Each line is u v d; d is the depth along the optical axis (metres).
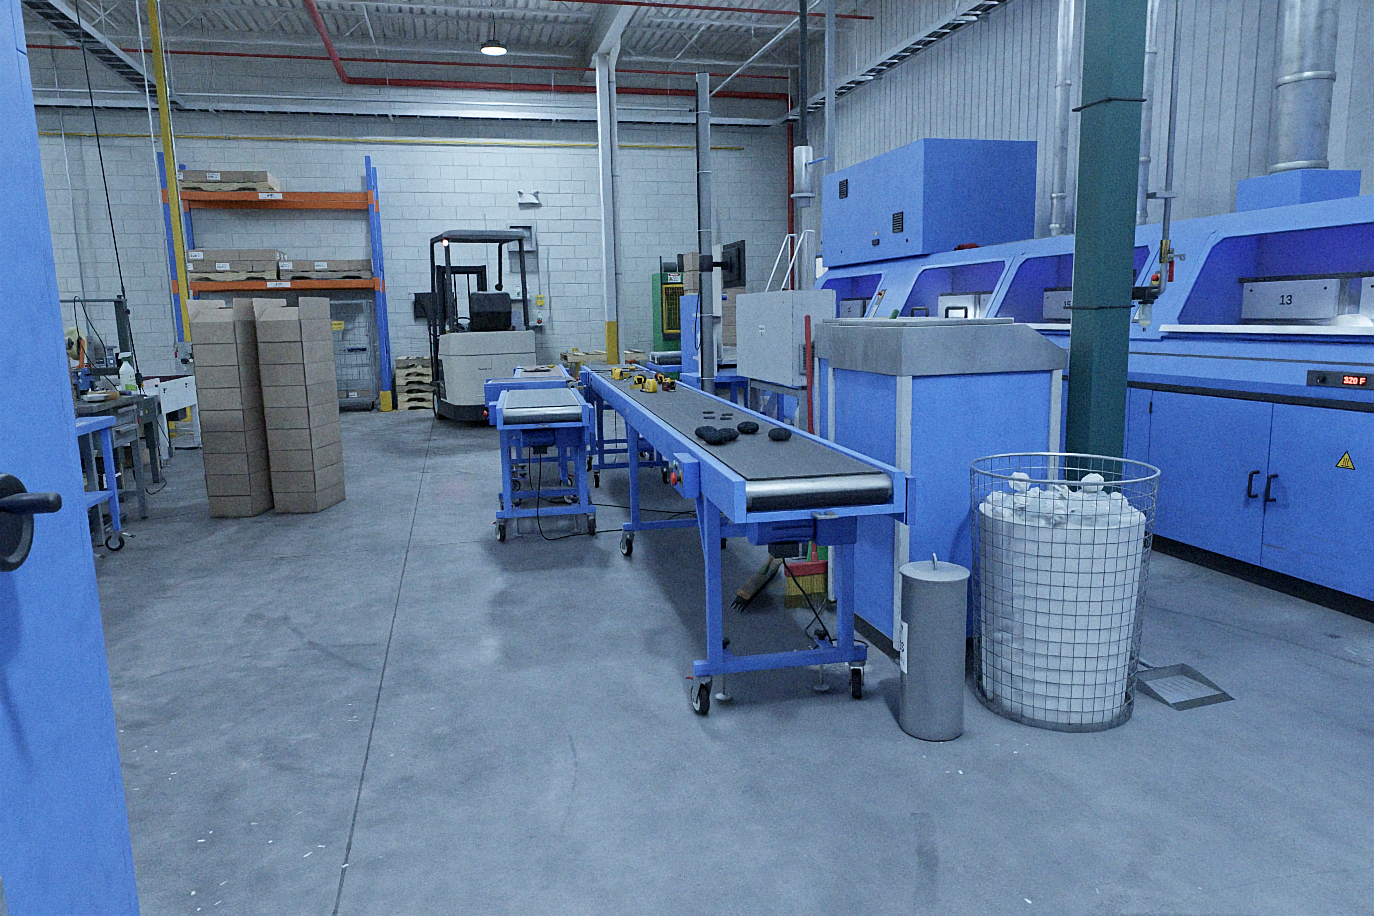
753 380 5.438
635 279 14.761
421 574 4.655
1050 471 3.320
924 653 2.695
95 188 12.684
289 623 3.947
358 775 2.613
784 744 2.737
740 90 14.730
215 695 3.201
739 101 14.756
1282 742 2.674
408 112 13.111
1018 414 3.264
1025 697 2.835
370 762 2.688
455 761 2.682
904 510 2.521
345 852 2.236
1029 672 2.812
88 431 4.857
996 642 2.899
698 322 6.532
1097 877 2.067
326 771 2.641
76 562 1.172
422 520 5.903
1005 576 2.822
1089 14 3.086
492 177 13.977
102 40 9.467
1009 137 9.481
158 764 2.708
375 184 13.440
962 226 7.552
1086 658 2.743
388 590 4.393
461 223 13.963
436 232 13.893
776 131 14.980
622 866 2.152
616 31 11.641
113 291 12.932
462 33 13.226
